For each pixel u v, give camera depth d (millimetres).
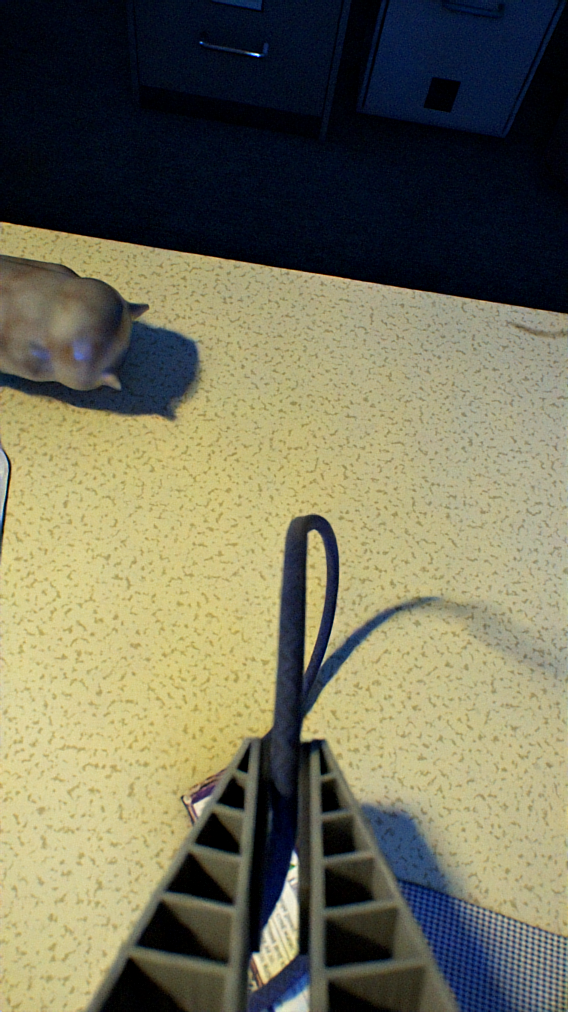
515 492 386
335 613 345
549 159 1579
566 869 309
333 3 1332
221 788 131
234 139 1553
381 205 1522
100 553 344
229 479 369
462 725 330
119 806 299
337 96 1653
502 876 305
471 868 305
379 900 117
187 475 367
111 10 1683
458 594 357
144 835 295
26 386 377
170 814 300
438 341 423
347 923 108
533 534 376
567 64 1807
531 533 377
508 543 372
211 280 422
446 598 355
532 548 373
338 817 125
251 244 1433
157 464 367
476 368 418
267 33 1391
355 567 357
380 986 101
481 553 368
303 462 378
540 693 341
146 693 319
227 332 408
